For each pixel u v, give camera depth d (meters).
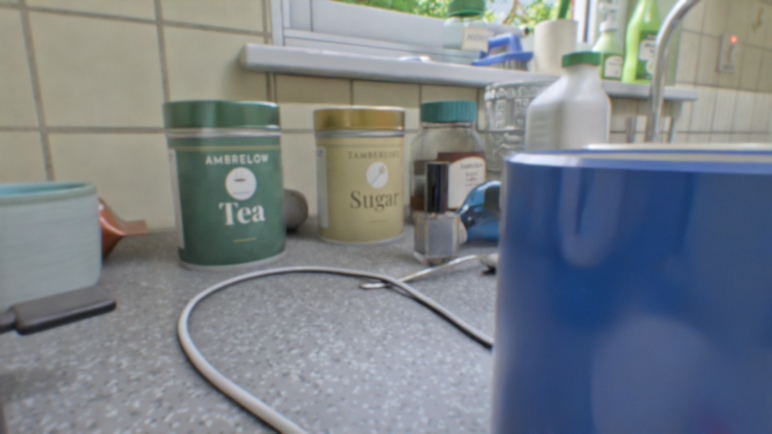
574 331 0.073
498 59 0.673
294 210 0.427
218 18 0.441
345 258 0.341
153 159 0.433
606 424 0.070
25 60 0.371
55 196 0.229
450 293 0.262
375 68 0.503
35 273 0.227
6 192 0.272
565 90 0.419
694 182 0.057
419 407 0.150
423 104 0.450
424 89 0.582
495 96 0.528
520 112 0.504
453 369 0.175
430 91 0.588
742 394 0.058
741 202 0.055
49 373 0.174
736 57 0.985
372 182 0.370
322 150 0.378
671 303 0.061
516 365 0.089
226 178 0.299
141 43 0.411
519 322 0.087
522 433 0.088
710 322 0.059
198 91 0.443
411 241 0.396
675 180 0.059
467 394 0.158
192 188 0.300
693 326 0.060
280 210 0.340
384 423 0.142
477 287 0.272
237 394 0.152
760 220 0.054
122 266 0.324
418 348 0.193
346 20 0.650
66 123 0.393
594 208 0.068
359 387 0.163
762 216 0.054
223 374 0.173
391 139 0.373
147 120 0.425
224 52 0.449
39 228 0.224
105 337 0.206
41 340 0.204
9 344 0.200
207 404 0.153
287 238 0.412
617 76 0.820
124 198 0.426
